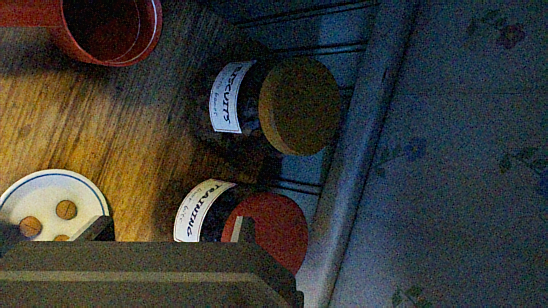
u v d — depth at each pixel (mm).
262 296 176
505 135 440
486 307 404
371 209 514
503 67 463
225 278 175
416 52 540
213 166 574
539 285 382
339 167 531
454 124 479
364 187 529
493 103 458
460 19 514
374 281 483
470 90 479
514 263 400
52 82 457
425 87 517
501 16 482
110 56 474
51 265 180
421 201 476
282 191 602
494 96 460
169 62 528
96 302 164
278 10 735
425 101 511
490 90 465
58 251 189
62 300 165
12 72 435
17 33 435
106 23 480
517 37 463
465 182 452
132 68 503
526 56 451
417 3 554
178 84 537
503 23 478
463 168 458
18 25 376
